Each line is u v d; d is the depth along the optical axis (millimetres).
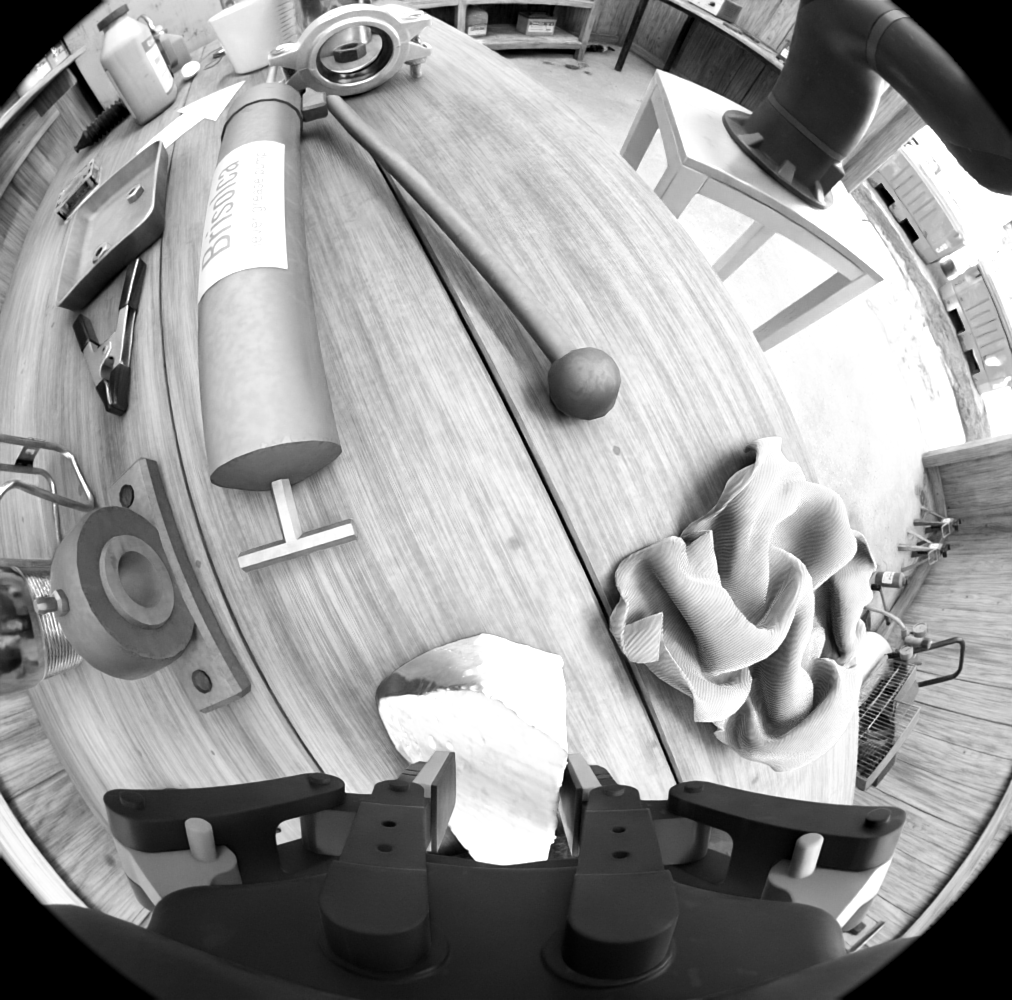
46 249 151
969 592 765
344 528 131
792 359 1232
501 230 181
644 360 179
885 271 1476
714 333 186
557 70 1366
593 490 170
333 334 168
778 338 590
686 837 54
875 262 320
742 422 181
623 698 161
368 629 155
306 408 121
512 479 168
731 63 1036
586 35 1188
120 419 151
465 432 168
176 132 175
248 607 151
